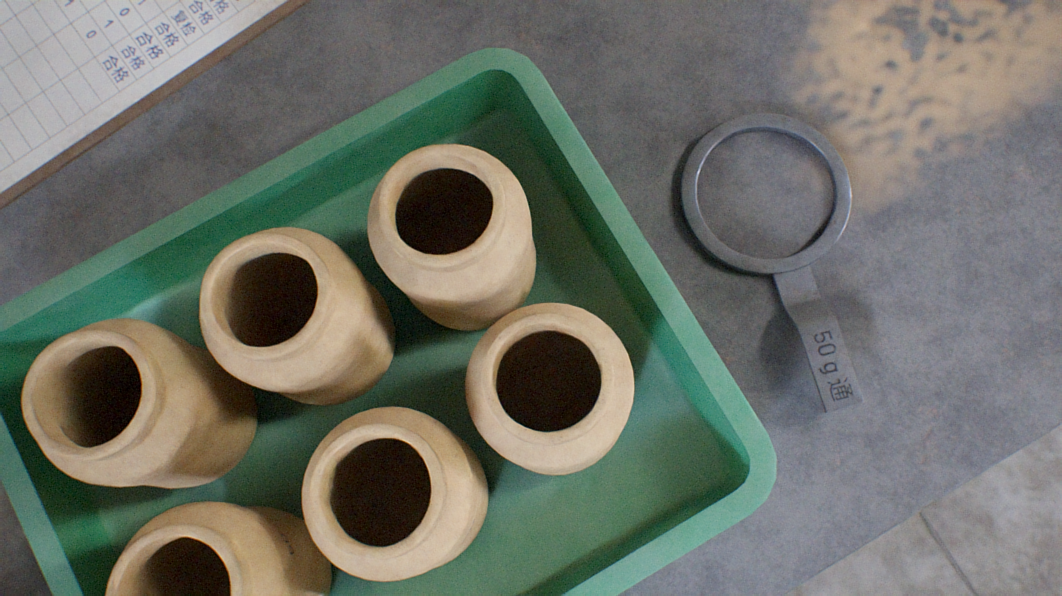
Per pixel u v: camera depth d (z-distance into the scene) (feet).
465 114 1.946
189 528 1.412
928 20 2.032
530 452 1.485
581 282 1.918
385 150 1.906
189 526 1.414
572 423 1.824
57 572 1.671
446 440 1.499
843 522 1.821
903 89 2.000
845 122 1.988
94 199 1.985
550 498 1.832
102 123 2.006
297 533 1.660
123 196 1.985
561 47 2.035
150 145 2.008
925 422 1.857
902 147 1.974
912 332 1.894
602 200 1.791
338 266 1.553
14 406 1.777
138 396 1.828
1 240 1.971
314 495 1.418
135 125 2.018
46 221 1.977
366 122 1.833
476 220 1.897
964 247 1.928
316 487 1.420
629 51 2.030
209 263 1.925
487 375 1.450
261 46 2.049
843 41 2.023
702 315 1.910
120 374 1.744
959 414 1.859
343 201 1.963
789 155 1.975
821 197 1.955
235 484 1.849
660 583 1.805
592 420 1.433
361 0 2.067
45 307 1.770
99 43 2.044
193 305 1.924
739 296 1.916
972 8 2.035
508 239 1.554
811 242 1.936
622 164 1.978
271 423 1.872
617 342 1.530
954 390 1.869
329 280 1.496
